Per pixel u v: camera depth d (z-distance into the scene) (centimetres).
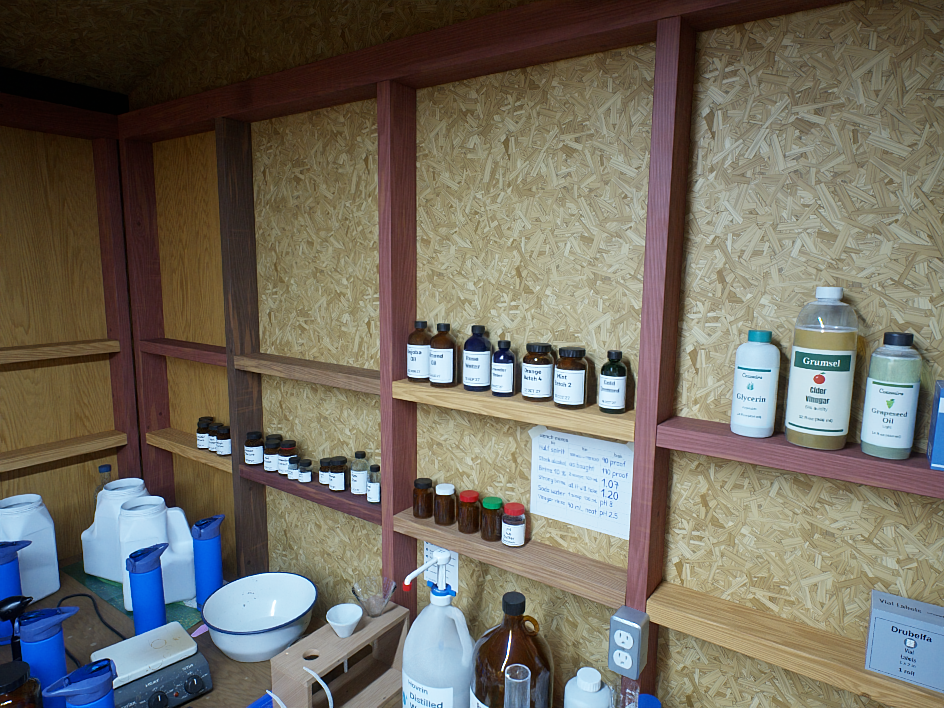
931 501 88.4
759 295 98.5
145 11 165.5
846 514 94.9
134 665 127.6
